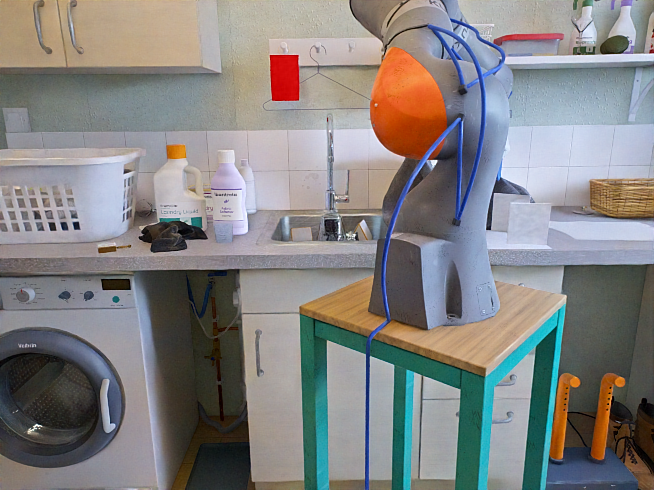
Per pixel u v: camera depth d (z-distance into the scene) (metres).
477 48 1.240
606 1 1.762
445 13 0.967
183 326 1.909
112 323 1.471
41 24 1.495
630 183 1.866
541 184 1.921
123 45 1.510
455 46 1.208
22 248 1.441
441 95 0.812
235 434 2.058
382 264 0.751
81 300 1.447
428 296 0.856
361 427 1.534
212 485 1.779
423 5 0.952
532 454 1.094
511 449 1.556
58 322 1.469
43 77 1.820
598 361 2.123
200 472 1.843
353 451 1.556
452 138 0.839
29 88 1.829
